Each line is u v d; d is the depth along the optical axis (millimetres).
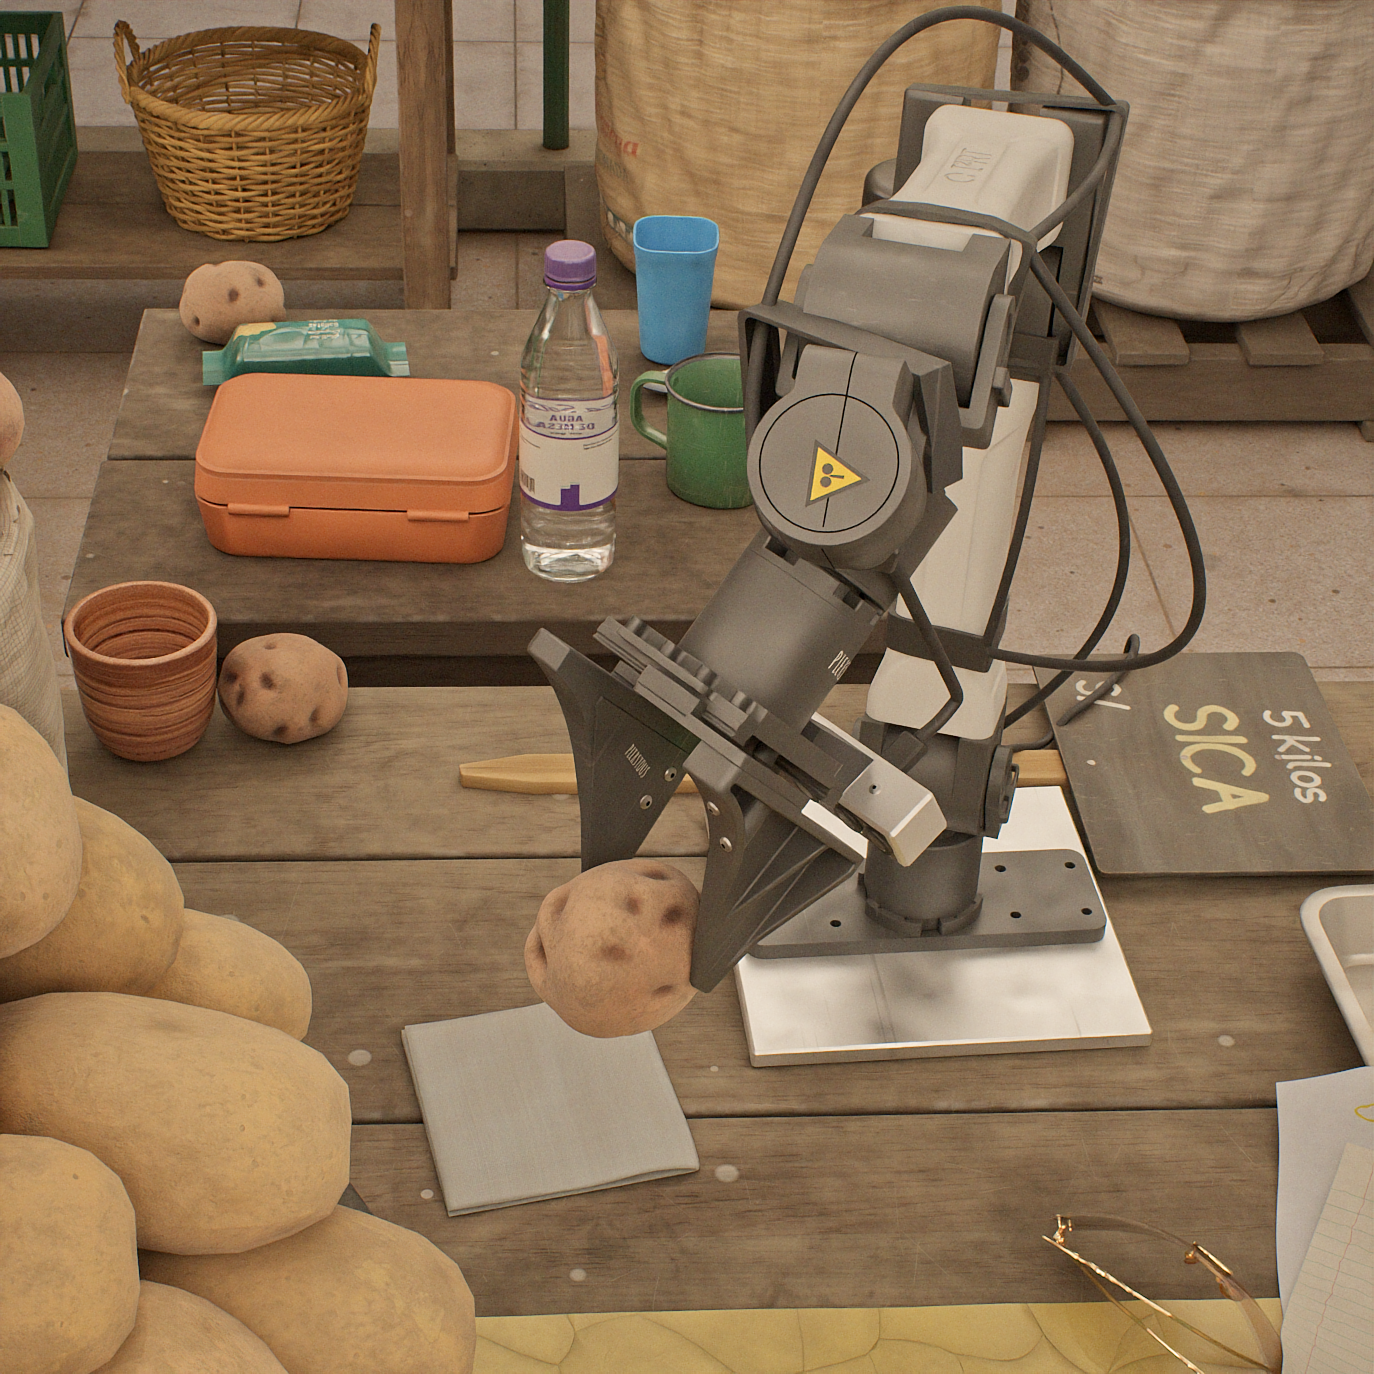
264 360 1846
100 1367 703
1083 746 1535
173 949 826
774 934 1372
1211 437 3517
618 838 1007
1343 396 3502
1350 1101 1270
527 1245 1215
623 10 3282
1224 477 3429
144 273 3398
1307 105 3267
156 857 829
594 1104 1282
